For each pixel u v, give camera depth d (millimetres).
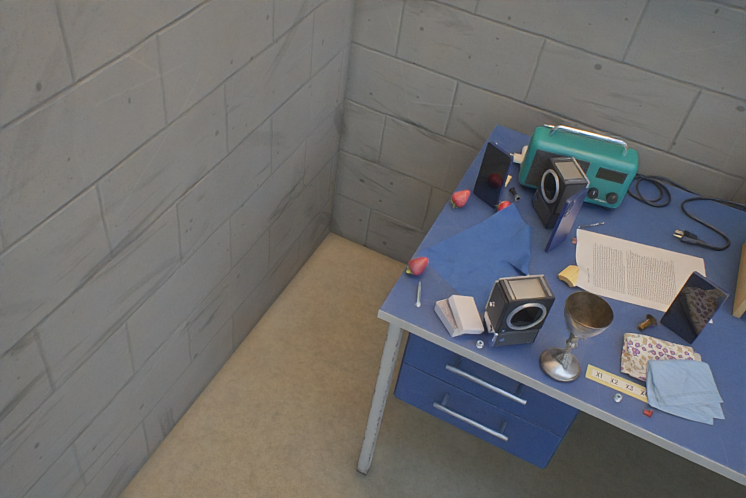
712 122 1825
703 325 1491
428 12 1965
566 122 1992
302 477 2001
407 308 1504
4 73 1007
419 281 1563
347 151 2405
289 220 2243
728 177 1897
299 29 1783
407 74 2115
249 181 1858
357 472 2031
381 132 2292
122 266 1467
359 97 2243
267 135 1849
